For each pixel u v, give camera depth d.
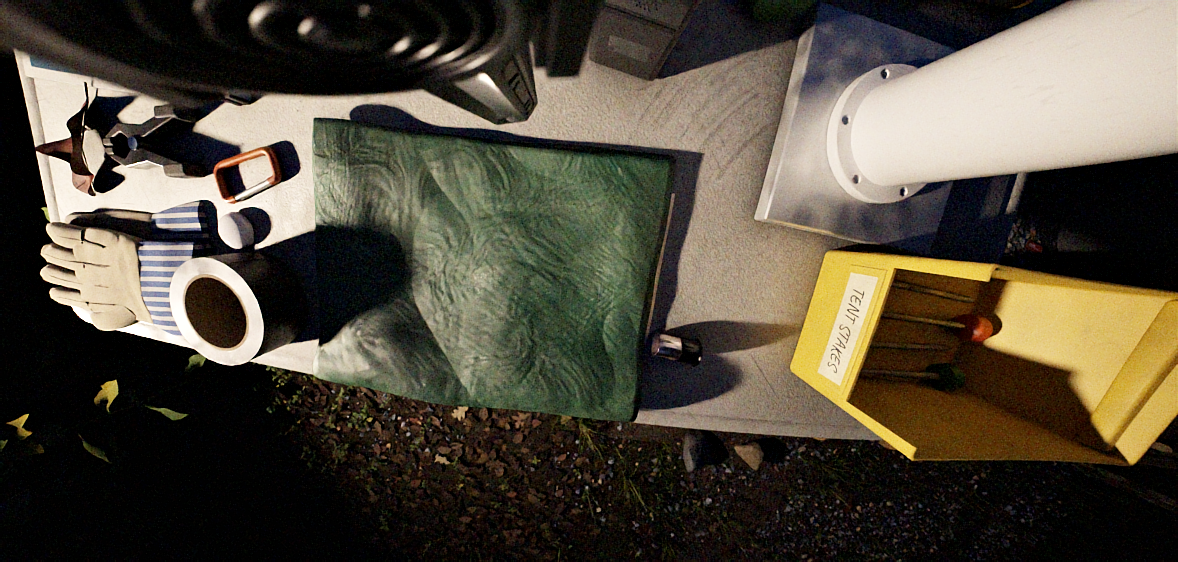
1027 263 0.990
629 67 0.222
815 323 0.261
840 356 0.228
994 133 0.133
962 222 0.254
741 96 0.239
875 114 0.196
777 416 0.297
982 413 0.222
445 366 0.268
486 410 1.136
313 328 0.288
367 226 0.259
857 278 0.223
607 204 0.252
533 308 0.274
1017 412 0.220
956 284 0.262
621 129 0.247
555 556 1.296
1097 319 0.185
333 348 0.264
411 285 0.269
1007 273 0.161
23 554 0.690
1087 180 0.921
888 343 0.261
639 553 1.181
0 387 0.737
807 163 0.231
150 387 1.176
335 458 1.128
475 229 0.261
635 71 0.225
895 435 0.175
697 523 1.244
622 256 0.259
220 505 1.305
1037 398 0.209
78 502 1.328
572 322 0.275
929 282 0.262
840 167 0.222
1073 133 0.108
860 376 0.281
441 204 0.257
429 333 0.271
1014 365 0.228
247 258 0.250
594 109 0.244
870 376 0.282
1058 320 0.205
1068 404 0.192
